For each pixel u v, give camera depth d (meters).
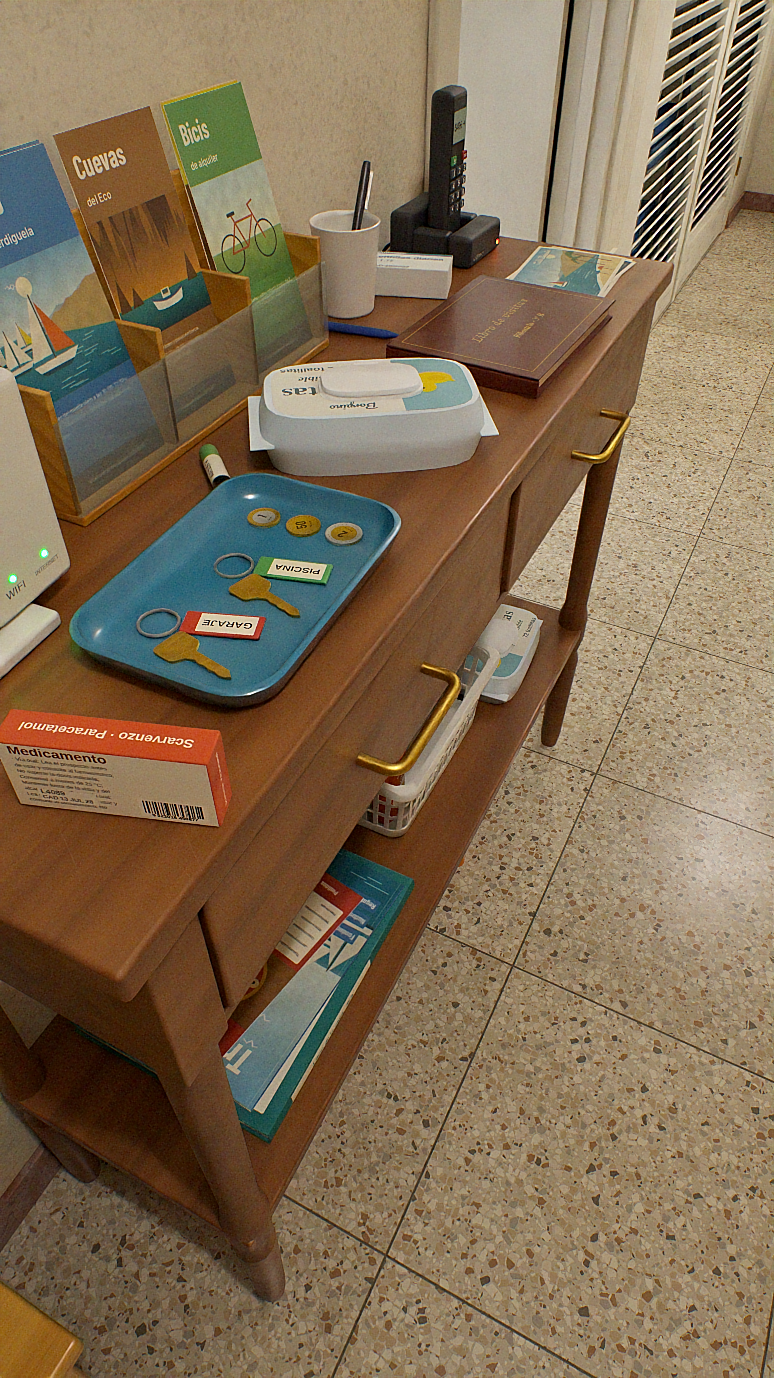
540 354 0.781
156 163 0.650
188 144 0.672
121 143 0.620
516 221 1.885
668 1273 0.969
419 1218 1.009
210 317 0.722
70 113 0.599
